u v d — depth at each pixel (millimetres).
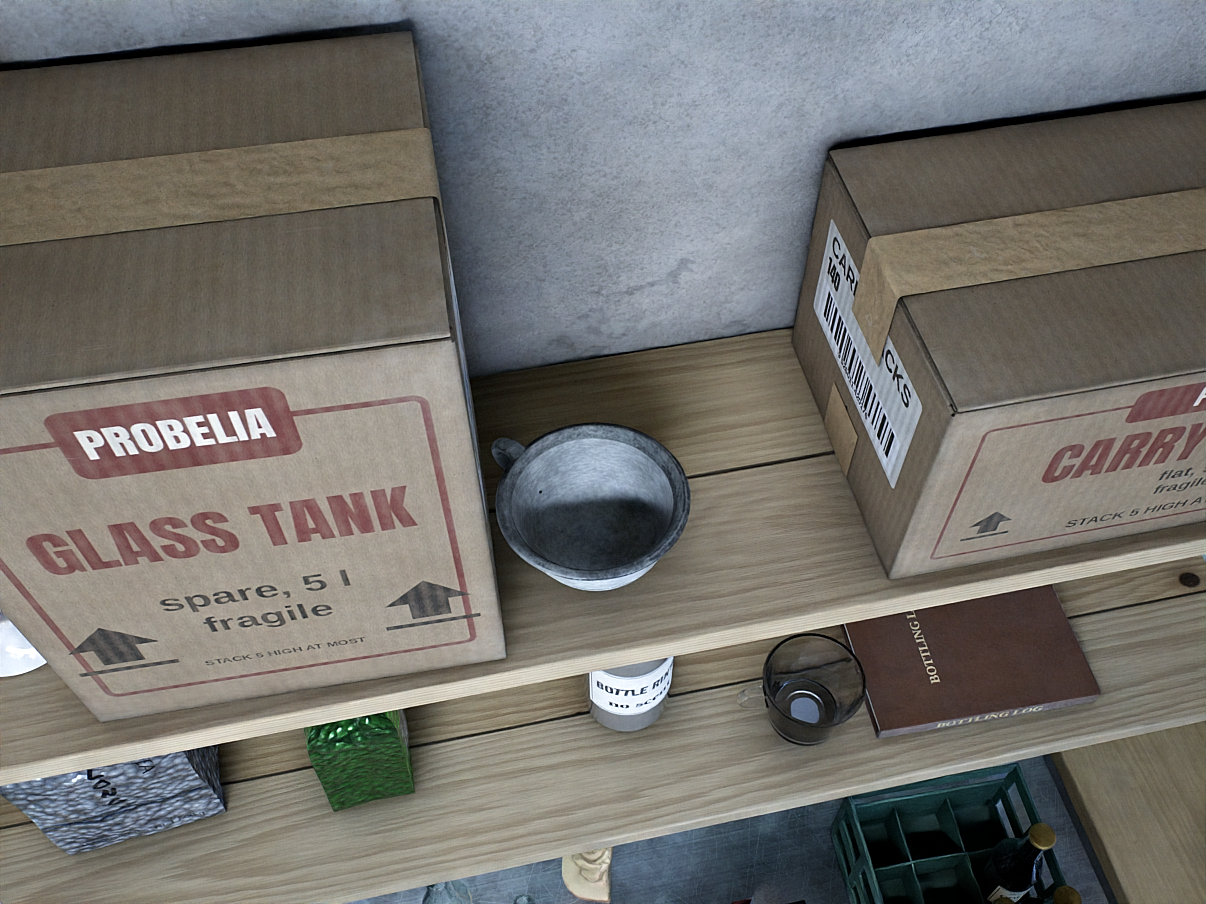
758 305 843
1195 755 1654
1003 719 1062
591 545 746
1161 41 721
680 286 810
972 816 1566
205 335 461
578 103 668
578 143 691
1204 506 743
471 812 1011
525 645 710
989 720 1061
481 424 812
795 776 1030
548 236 746
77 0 559
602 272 783
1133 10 697
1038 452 644
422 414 501
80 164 523
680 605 726
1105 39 711
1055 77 727
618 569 673
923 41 683
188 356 455
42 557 538
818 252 759
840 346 748
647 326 837
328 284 478
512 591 732
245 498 528
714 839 1553
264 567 575
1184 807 1609
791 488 779
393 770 970
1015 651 1081
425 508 558
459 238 732
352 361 467
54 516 516
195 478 510
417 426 507
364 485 535
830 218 725
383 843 995
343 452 512
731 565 744
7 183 513
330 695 690
